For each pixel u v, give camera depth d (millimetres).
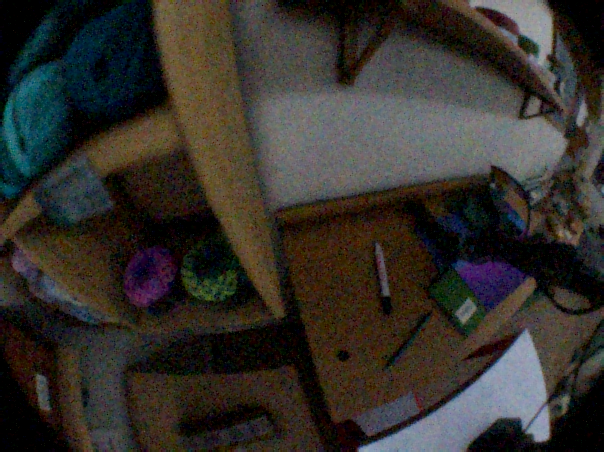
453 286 332
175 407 297
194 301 292
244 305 292
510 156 531
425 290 345
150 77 64
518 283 313
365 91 291
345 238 439
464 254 279
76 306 179
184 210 370
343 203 454
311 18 186
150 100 82
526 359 185
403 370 249
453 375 816
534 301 498
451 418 167
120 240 259
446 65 259
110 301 196
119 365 324
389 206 505
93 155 60
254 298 300
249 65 223
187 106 65
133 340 444
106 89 53
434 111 342
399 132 369
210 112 70
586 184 632
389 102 314
